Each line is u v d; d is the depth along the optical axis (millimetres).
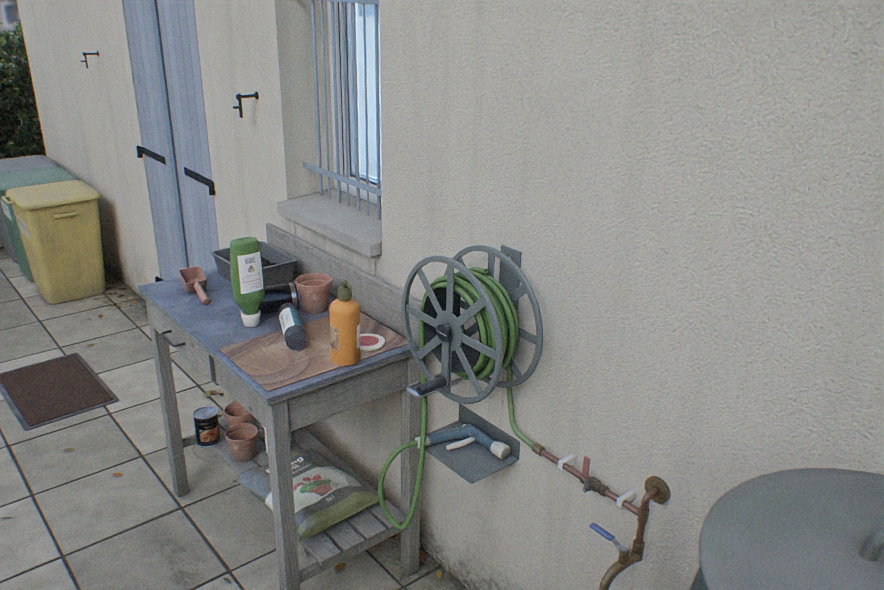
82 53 3998
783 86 1247
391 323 2220
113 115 4096
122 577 2427
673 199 1464
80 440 3134
